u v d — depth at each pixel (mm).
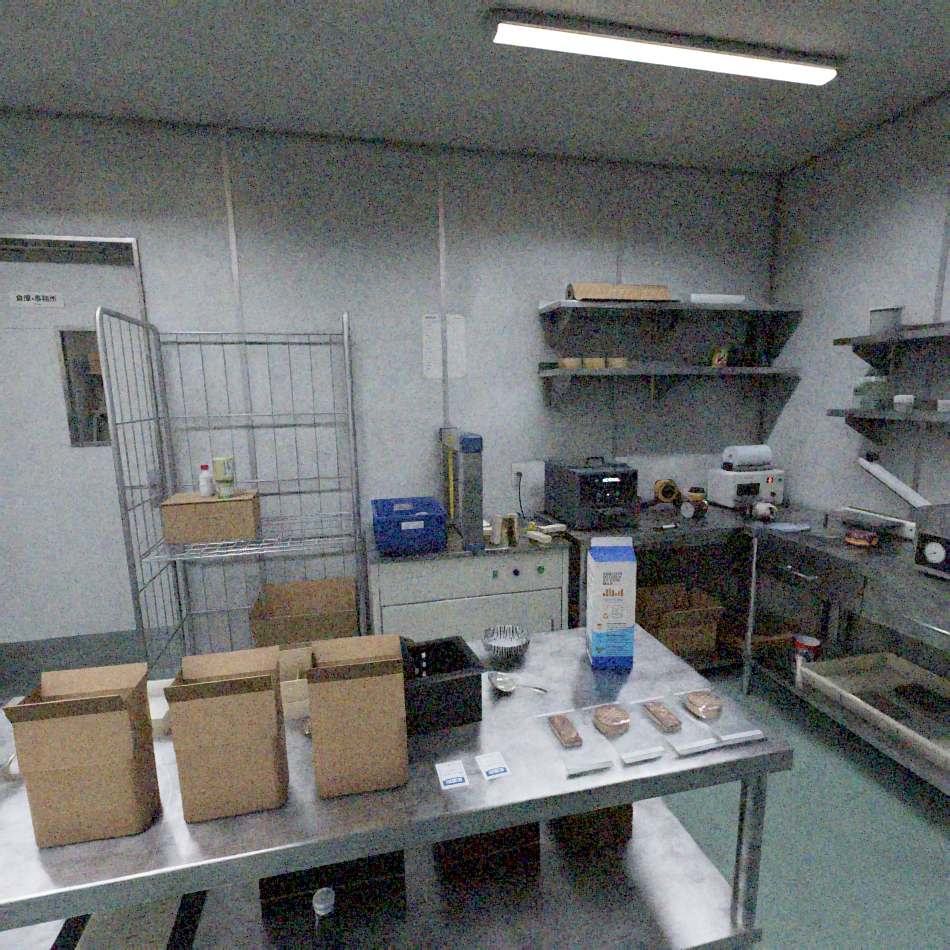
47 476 2460
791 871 1618
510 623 2358
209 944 924
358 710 754
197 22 1637
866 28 1718
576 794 778
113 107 2111
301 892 978
